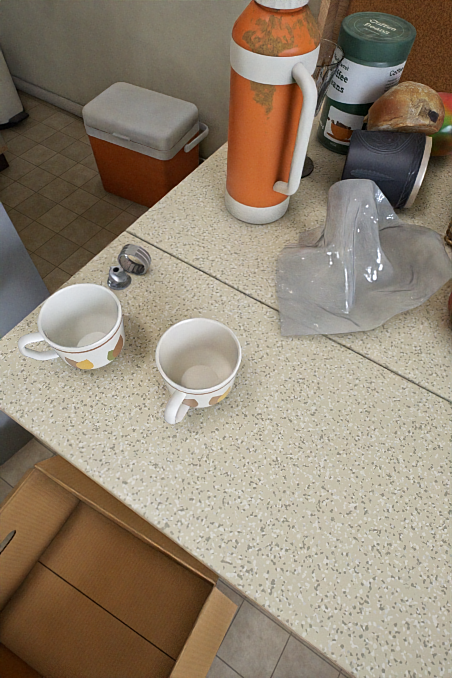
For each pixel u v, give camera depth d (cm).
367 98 58.4
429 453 40.3
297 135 43.3
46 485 86.0
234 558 34.8
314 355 45.8
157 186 156.0
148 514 36.5
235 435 40.6
